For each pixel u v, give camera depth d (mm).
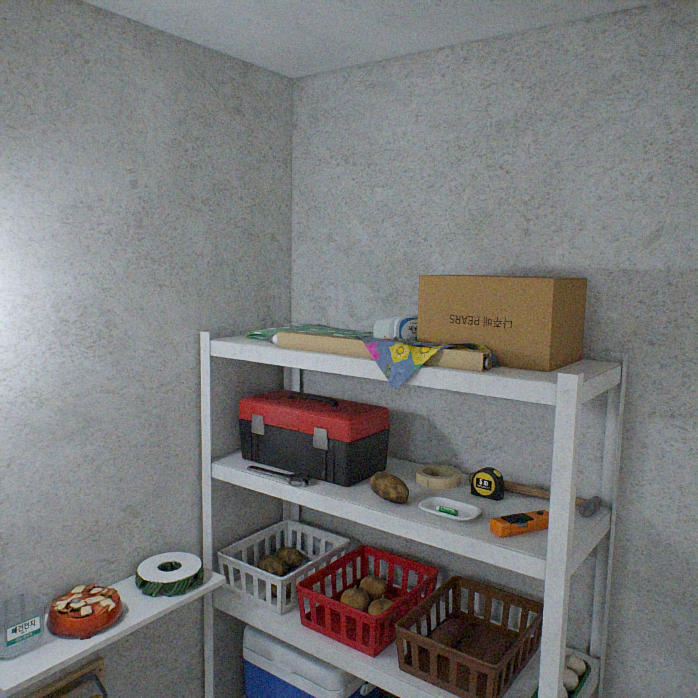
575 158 1428
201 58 1613
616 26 1353
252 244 1816
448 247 1636
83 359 1425
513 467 1585
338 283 1857
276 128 1852
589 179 1414
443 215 1636
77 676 1463
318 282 1901
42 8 1283
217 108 1669
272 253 1886
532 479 1558
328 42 1573
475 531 1282
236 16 1418
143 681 1641
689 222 1306
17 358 1305
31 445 1346
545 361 1241
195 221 1644
